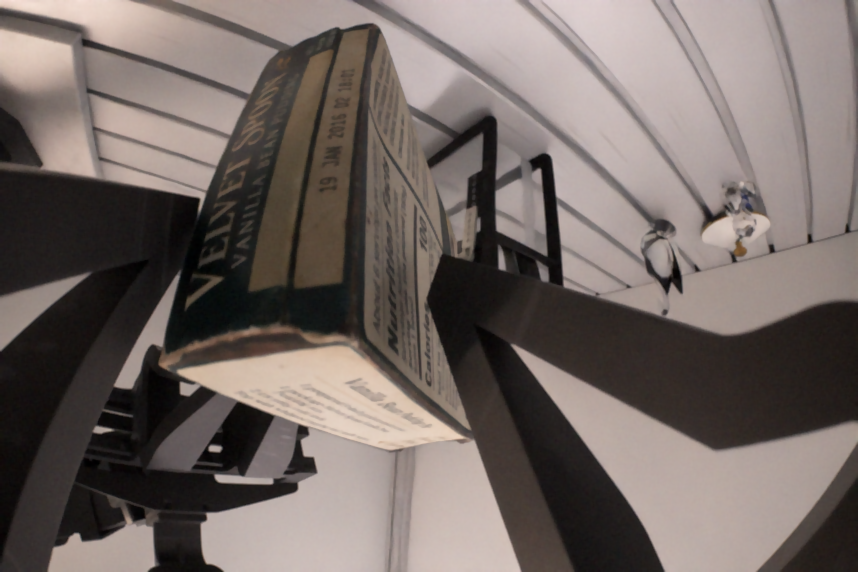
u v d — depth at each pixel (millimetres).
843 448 253
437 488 798
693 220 351
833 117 166
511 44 192
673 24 164
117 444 118
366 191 56
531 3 173
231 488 172
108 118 235
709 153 250
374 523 823
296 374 51
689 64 177
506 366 59
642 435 487
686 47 176
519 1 164
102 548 437
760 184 268
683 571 363
